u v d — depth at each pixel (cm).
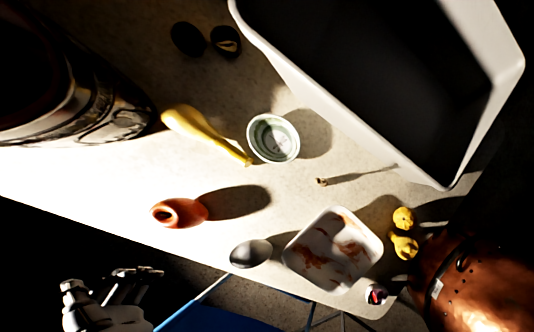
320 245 35.8
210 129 24.3
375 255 37.3
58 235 66.6
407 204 40.7
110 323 18.1
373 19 29.4
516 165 133.2
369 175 36.1
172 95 24.4
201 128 23.4
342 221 35.7
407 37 30.7
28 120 15.0
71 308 17.1
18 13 13.6
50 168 22.6
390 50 31.4
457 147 31.0
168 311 84.3
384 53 31.2
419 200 41.5
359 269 37.4
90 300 18.2
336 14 27.7
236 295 92.4
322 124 31.1
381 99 32.9
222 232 30.4
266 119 27.1
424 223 43.6
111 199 25.1
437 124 37.8
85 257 70.5
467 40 26.8
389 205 39.3
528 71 115.4
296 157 29.3
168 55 23.4
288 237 34.1
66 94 15.4
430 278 35.2
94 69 16.8
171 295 83.1
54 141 18.0
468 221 131.9
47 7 19.7
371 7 28.9
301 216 33.9
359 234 37.2
